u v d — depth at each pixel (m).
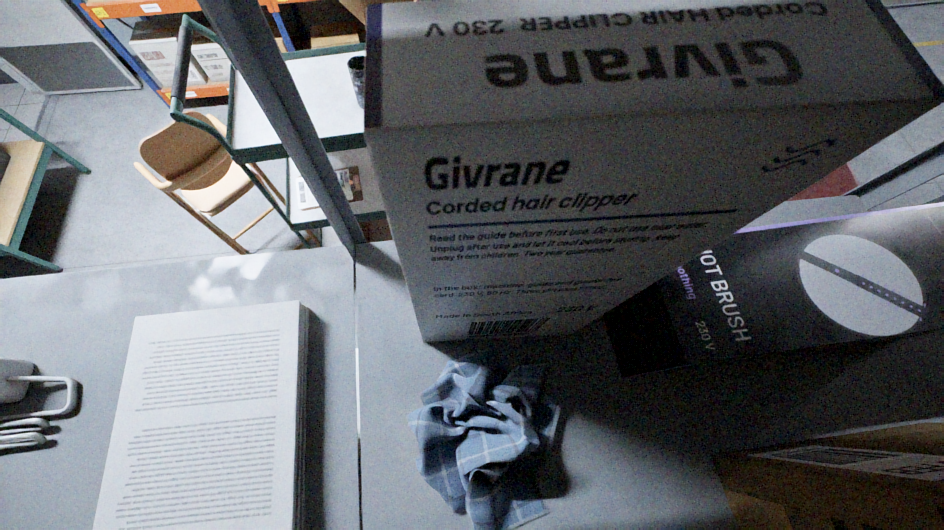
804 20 0.087
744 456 0.251
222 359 0.286
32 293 0.337
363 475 0.277
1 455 0.287
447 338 0.301
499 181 0.098
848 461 0.204
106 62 1.981
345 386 0.301
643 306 0.254
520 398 0.266
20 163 1.662
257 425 0.268
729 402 0.290
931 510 0.152
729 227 0.132
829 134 0.087
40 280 0.341
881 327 0.222
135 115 2.083
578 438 0.283
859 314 0.225
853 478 0.180
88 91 2.140
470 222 0.119
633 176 0.099
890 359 0.299
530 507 0.266
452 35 0.088
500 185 0.100
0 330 0.324
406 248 0.135
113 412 0.297
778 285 0.232
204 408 0.273
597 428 0.285
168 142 0.937
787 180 0.105
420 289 0.180
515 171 0.095
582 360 0.304
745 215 0.124
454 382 0.291
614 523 0.262
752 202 0.116
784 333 0.222
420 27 0.089
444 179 0.096
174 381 0.280
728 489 0.262
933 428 0.253
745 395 0.291
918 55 0.083
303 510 0.264
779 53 0.084
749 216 0.125
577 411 0.290
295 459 0.261
